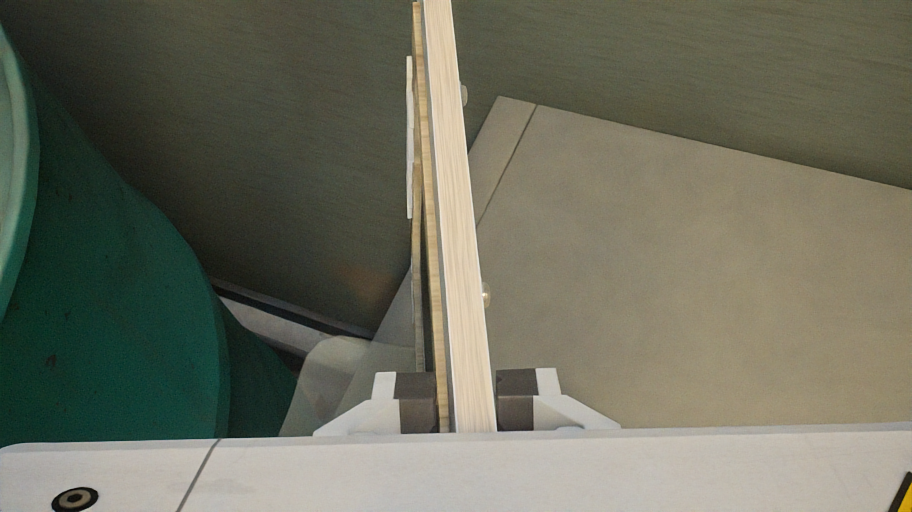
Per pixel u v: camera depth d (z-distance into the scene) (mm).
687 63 678
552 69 746
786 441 201
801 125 681
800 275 621
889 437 200
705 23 640
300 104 956
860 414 573
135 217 808
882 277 609
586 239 665
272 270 1382
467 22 743
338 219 1142
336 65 871
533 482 191
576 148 701
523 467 196
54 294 642
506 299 657
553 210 681
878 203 632
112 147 1256
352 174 1032
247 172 1142
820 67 629
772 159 664
